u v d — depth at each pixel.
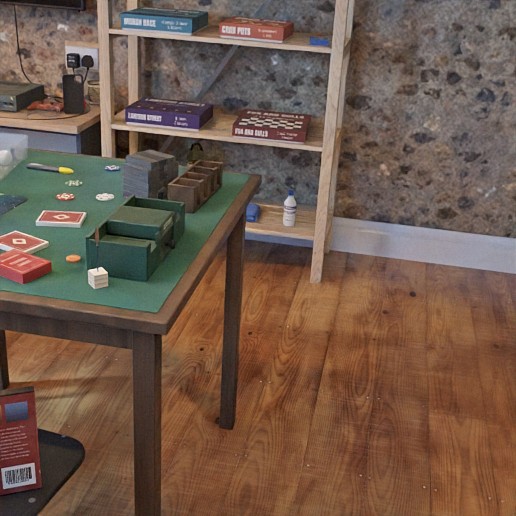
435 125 3.115
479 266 3.277
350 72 3.098
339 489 1.945
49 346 2.495
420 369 2.501
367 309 2.872
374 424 2.209
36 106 3.084
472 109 3.065
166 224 1.373
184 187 1.597
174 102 3.080
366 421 2.220
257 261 3.216
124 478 1.935
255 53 3.139
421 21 2.971
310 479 1.973
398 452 2.097
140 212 1.396
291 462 2.031
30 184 1.724
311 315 2.801
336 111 2.767
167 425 2.146
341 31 2.654
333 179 3.199
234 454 2.047
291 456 2.054
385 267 3.238
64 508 1.825
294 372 2.439
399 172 3.223
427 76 3.047
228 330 2.017
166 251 1.412
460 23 2.947
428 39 2.992
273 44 2.718
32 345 2.494
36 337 2.542
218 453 2.047
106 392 2.275
